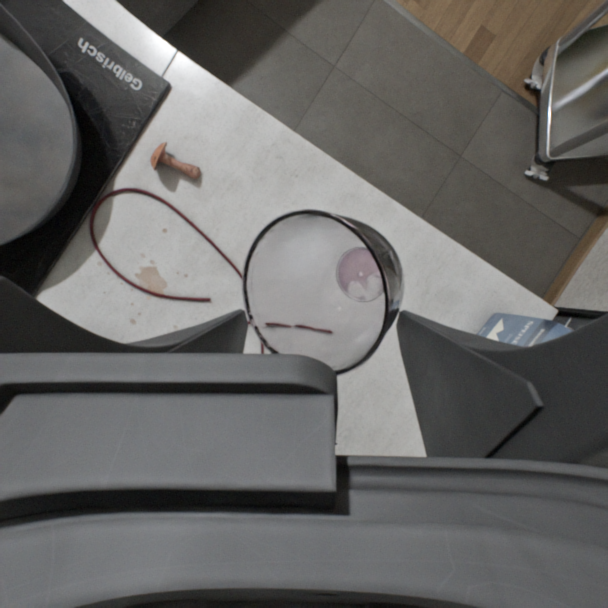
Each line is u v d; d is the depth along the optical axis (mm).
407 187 1395
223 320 126
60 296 450
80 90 437
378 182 1385
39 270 441
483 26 1395
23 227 432
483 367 80
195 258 462
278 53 1335
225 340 126
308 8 1338
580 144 1170
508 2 1399
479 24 1393
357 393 487
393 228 482
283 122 1346
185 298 458
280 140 465
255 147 463
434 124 1395
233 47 1321
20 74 427
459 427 94
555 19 1415
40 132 430
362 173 1379
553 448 60
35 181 431
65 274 450
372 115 1373
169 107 452
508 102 1415
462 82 1397
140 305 458
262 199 466
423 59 1381
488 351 79
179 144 455
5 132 428
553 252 1456
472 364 85
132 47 446
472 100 1403
